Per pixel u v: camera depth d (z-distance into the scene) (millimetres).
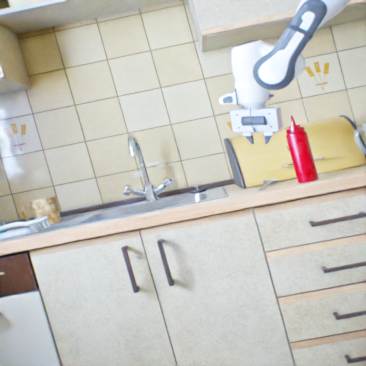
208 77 2232
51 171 2283
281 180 1911
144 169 2146
